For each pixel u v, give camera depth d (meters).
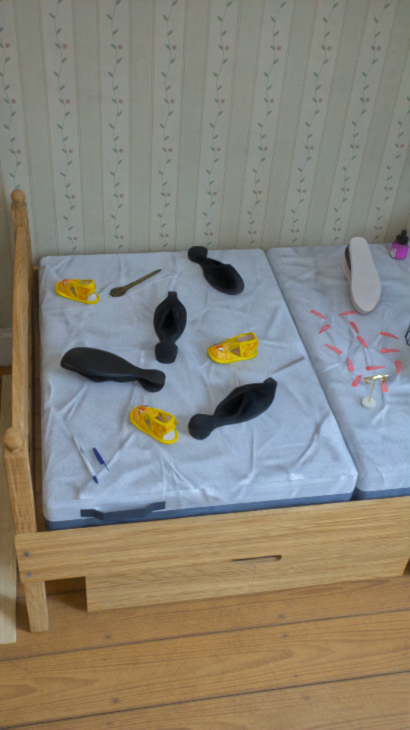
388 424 1.673
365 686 1.680
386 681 1.692
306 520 1.569
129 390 1.703
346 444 1.648
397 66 1.976
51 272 2.031
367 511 1.584
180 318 1.854
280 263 2.138
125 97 1.908
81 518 1.498
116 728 1.578
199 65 1.886
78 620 1.754
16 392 1.490
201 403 1.687
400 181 2.209
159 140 1.999
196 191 2.117
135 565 1.572
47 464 1.527
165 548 1.550
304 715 1.623
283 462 1.569
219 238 2.234
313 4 1.836
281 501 1.573
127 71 1.866
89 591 1.696
